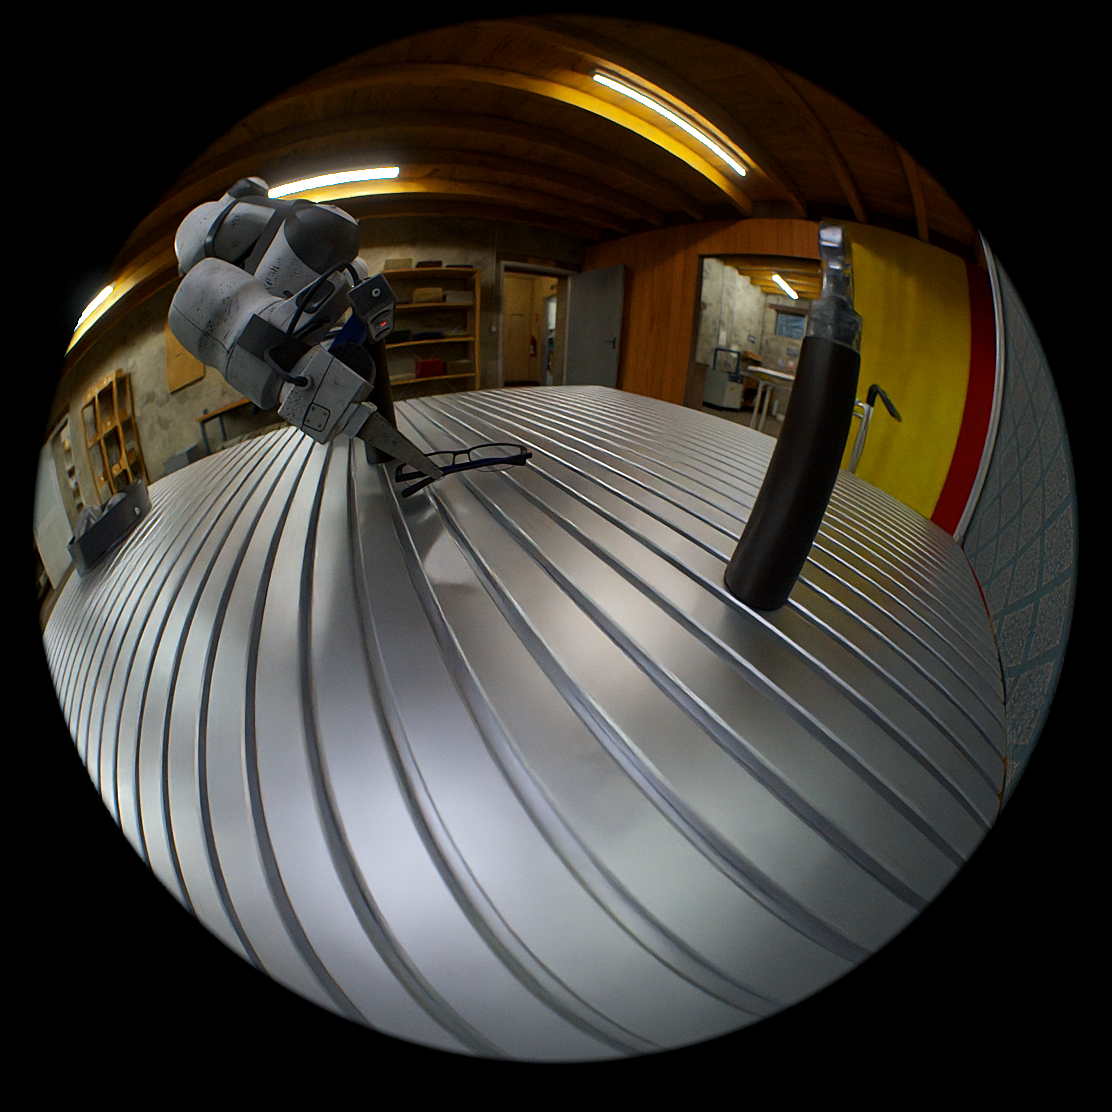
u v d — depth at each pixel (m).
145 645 0.083
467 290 3.149
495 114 0.730
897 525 0.309
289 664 0.121
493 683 0.132
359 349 0.193
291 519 0.241
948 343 0.653
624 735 0.113
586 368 4.168
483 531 0.237
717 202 1.712
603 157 1.268
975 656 0.091
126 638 0.074
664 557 0.228
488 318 3.550
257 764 0.079
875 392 0.973
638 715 0.121
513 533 0.253
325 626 0.147
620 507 0.280
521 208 2.502
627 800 0.089
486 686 0.131
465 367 3.578
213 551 0.187
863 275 1.044
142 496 0.224
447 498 0.282
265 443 0.533
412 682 0.128
